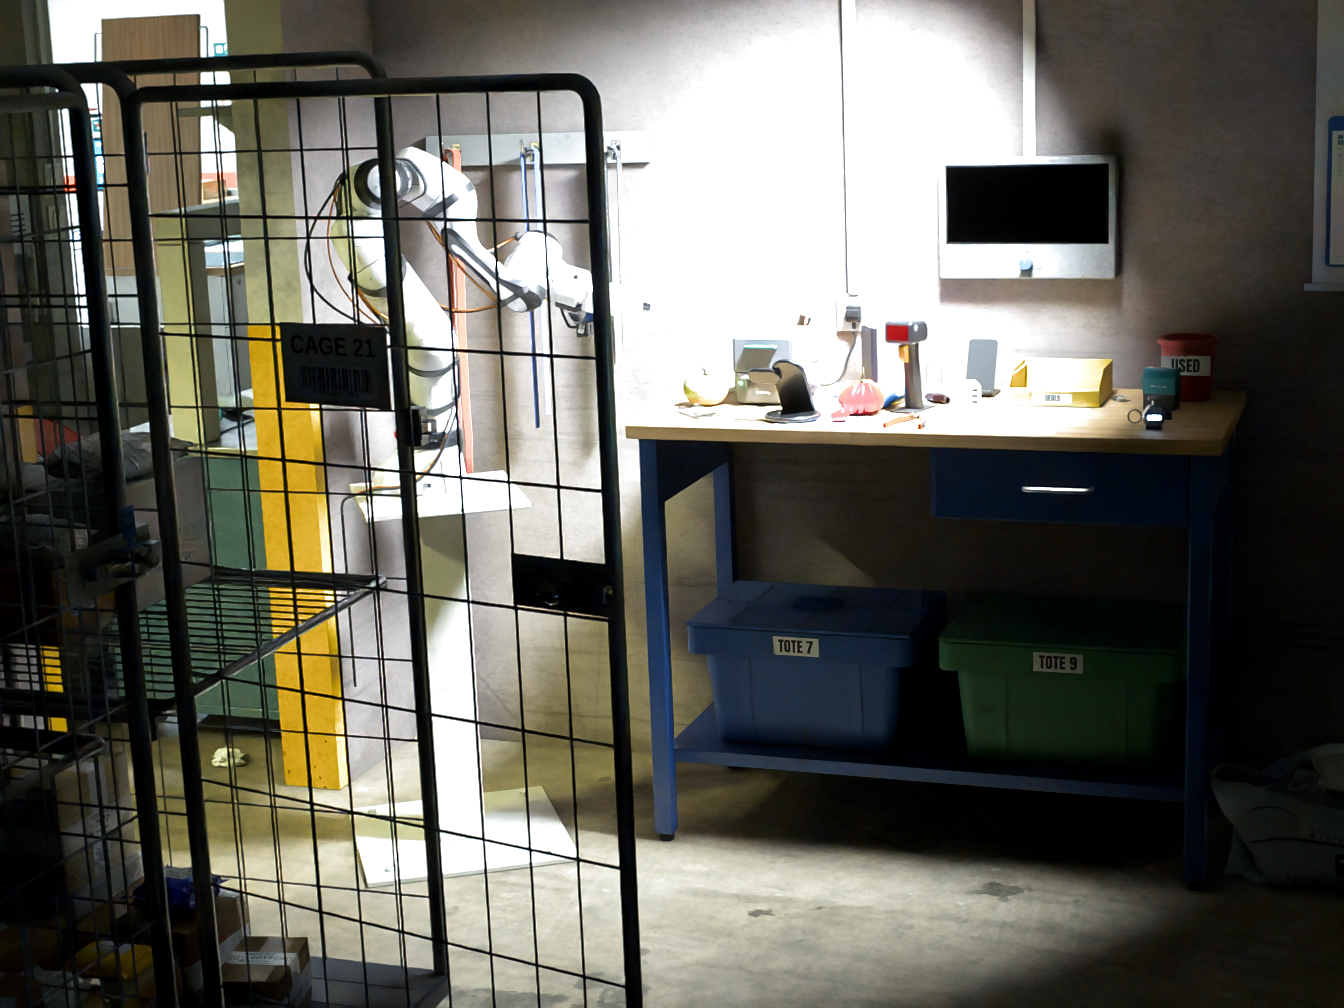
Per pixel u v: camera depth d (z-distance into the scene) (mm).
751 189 4708
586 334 4494
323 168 4743
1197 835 4135
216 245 8620
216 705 5192
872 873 4323
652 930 4090
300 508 4788
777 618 4510
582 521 5027
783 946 3995
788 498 4839
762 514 4869
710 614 4562
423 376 4303
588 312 4535
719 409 4460
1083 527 4622
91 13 10774
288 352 2447
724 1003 3770
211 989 2752
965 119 4514
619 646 2281
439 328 4255
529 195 4890
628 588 5025
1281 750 4582
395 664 5172
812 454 4796
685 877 4341
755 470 4851
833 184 4642
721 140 4706
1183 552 4560
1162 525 4035
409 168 4309
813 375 4390
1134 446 3990
